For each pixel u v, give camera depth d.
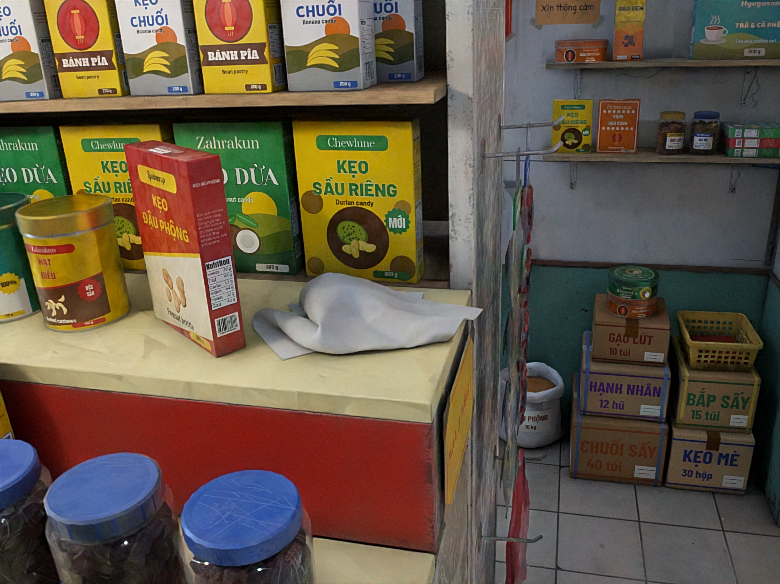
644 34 2.539
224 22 0.728
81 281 0.745
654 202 2.762
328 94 0.726
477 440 0.996
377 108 0.987
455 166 0.794
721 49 2.367
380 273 0.861
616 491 2.722
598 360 2.686
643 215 2.792
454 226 0.822
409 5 0.756
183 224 0.655
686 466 2.666
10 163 0.942
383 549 0.666
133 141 0.872
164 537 0.549
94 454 0.719
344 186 0.831
